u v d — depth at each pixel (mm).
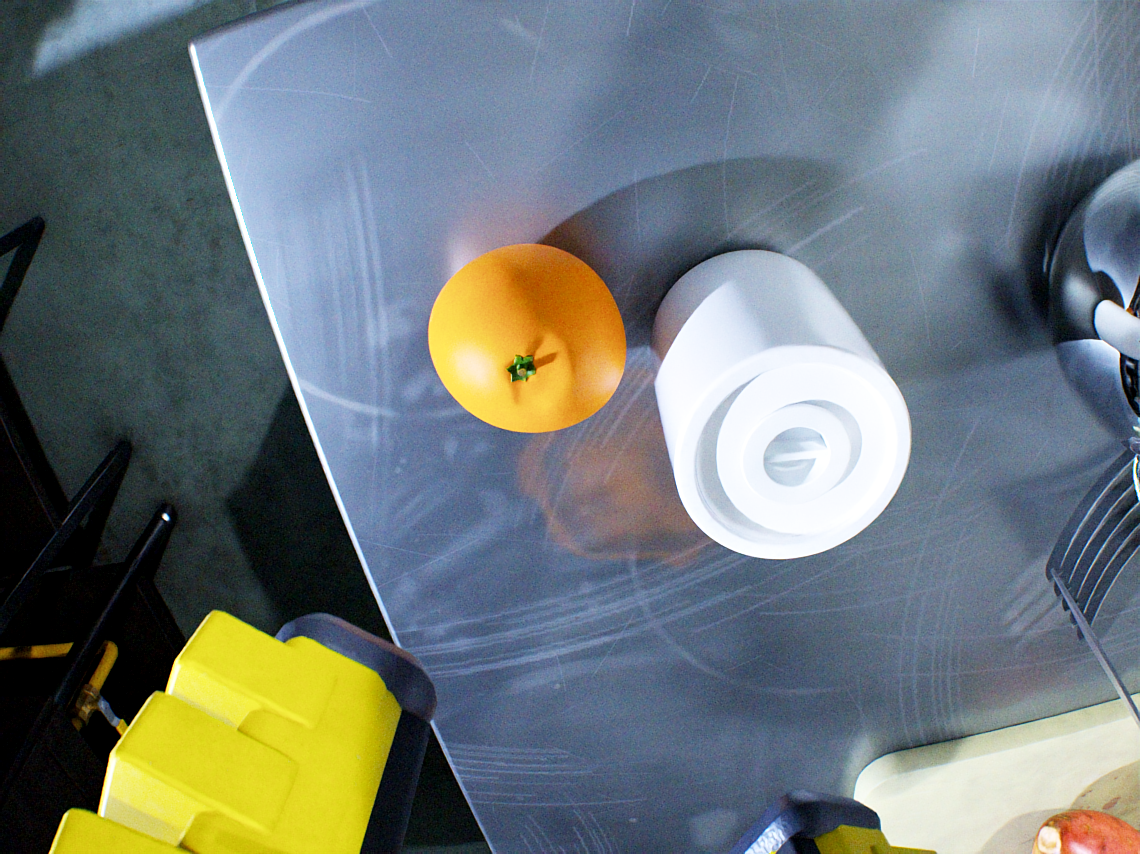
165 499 1372
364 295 250
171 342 1234
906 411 188
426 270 247
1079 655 325
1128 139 221
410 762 59
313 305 252
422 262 246
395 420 270
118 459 1274
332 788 51
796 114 224
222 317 1216
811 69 218
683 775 352
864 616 310
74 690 1003
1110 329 199
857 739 344
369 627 1498
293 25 211
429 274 248
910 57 215
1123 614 315
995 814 357
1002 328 254
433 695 67
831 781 357
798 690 328
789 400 190
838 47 215
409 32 214
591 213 239
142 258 1168
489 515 287
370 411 269
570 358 207
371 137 228
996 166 229
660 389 220
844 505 204
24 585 984
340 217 239
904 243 242
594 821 368
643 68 219
